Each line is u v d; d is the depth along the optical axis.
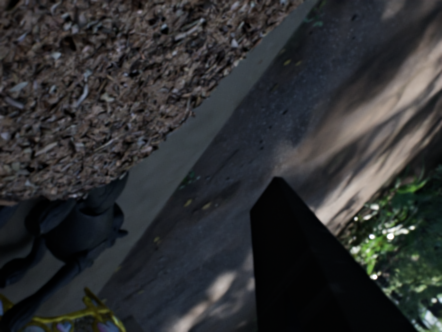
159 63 0.181
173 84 0.196
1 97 0.149
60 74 0.157
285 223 0.123
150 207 0.501
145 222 0.518
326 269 0.113
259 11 0.192
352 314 0.107
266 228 0.128
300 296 0.117
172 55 0.182
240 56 0.210
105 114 0.186
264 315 0.126
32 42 0.140
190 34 0.181
